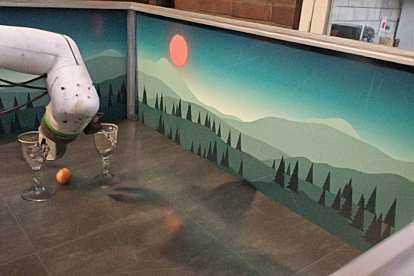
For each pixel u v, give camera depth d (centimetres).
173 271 99.8
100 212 122.1
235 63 139.9
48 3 161.4
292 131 125.4
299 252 110.9
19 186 132.9
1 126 168.1
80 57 96.9
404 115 97.0
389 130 100.7
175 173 150.4
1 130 168.7
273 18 155.3
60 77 91.5
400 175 100.5
